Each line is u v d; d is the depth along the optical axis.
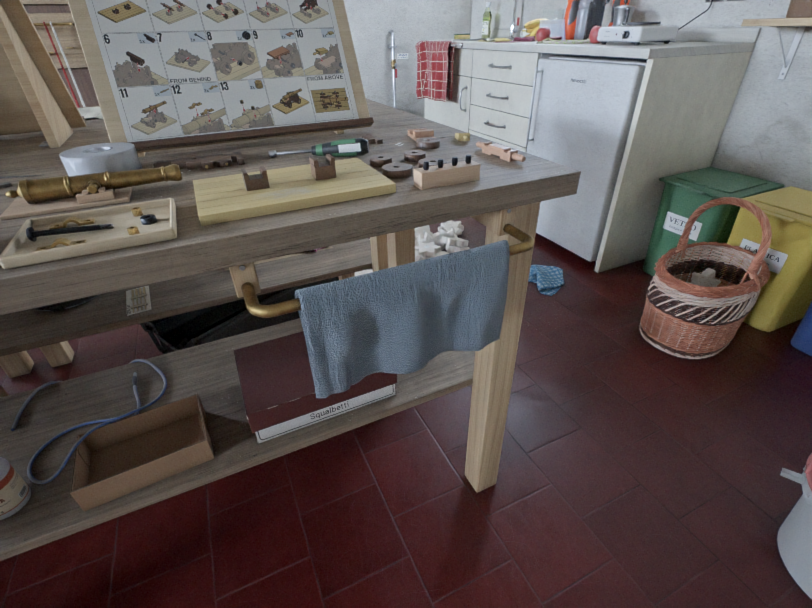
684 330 1.440
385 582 0.893
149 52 0.730
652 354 1.485
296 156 0.727
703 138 1.827
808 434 1.188
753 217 1.500
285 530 0.990
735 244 1.579
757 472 1.092
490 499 1.045
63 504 0.691
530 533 0.973
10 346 1.045
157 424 0.814
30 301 0.400
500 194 0.578
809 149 1.614
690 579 0.886
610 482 1.076
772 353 1.477
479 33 3.167
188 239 0.446
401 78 3.207
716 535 0.961
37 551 0.962
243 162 0.687
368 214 0.507
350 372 0.540
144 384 0.923
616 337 1.569
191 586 0.894
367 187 0.541
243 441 0.790
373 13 2.913
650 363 1.446
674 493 1.048
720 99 1.752
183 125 0.753
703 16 1.821
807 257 1.393
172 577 0.910
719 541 0.950
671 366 1.432
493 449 0.987
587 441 1.183
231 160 0.680
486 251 0.546
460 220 2.536
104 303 1.203
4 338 1.074
